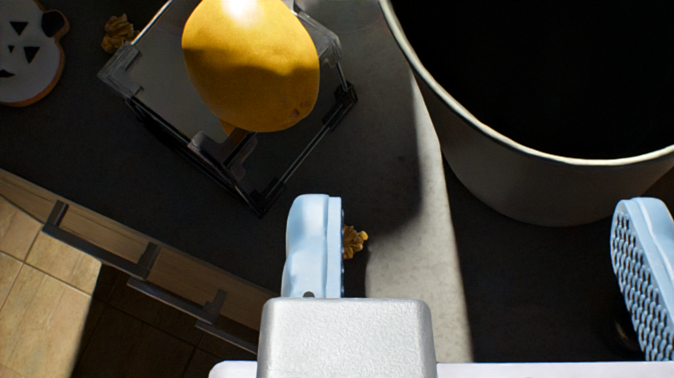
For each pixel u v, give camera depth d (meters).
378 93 0.748
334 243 0.269
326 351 0.184
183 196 0.745
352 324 0.191
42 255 1.714
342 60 0.759
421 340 0.187
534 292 0.691
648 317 0.259
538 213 0.624
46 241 1.720
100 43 0.791
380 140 0.737
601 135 0.617
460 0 0.642
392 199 0.724
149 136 0.762
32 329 1.678
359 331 0.189
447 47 0.629
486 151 0.469
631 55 0.619
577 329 0.680
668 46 0.608
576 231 0.699
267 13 0.580
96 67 0.785
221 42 0.573
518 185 0.524
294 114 0.589
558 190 0.499
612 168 0.405
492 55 0.637
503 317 0.689
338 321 0.191
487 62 0.635
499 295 0.694
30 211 1.318
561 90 0.640
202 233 0.735
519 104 0.635
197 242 0.734
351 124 0.744
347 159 0.736
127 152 0.761
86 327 1.667
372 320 0.192
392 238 0.716
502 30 0.642
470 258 0.704
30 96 0.776
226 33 0.572
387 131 0.739
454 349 0.688
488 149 0.459
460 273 0.702
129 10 0.796
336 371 0.180
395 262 0.710
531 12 0.649
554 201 0.548
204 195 0.743
